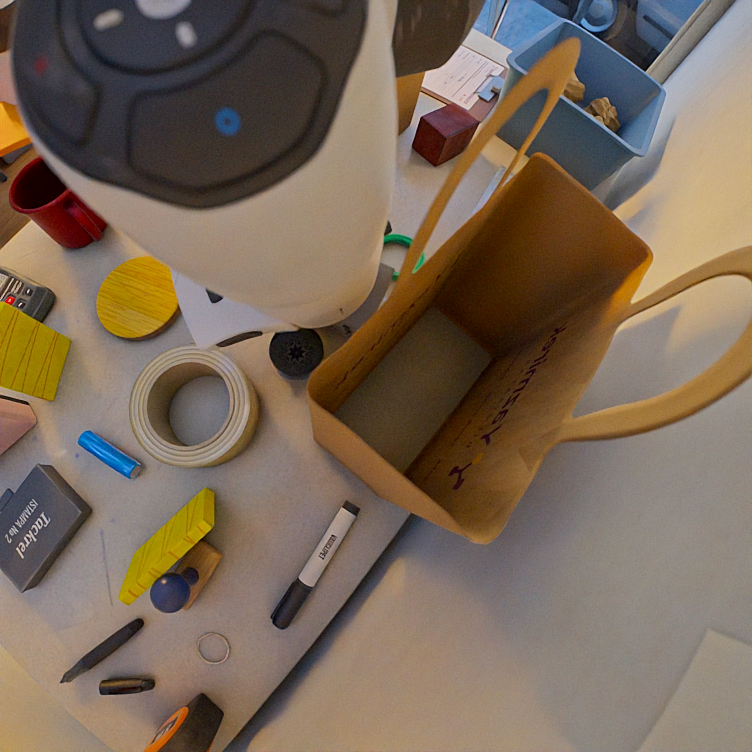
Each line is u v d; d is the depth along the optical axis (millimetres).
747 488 86
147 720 255
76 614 268
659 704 68
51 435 301
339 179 63
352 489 332
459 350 379
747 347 73
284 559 309
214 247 66
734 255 101
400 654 199
